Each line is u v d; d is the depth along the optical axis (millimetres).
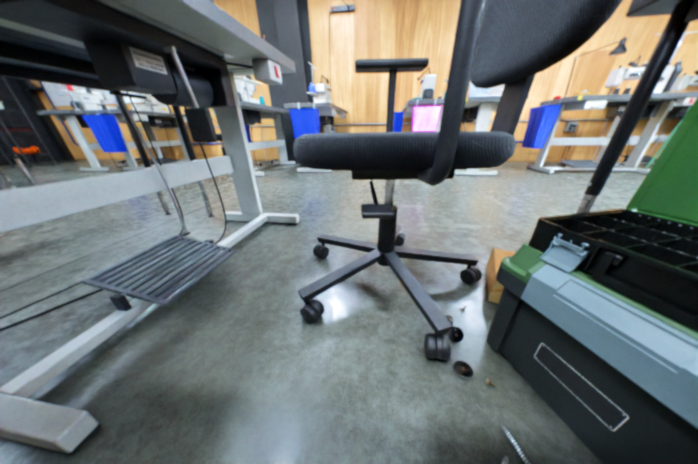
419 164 368
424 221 1255
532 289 378
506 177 2365
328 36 3087
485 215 1330
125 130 4199
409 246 987
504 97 535
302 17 3026
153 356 515
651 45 2656
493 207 1464
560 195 1704
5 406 379
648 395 281
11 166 3786
